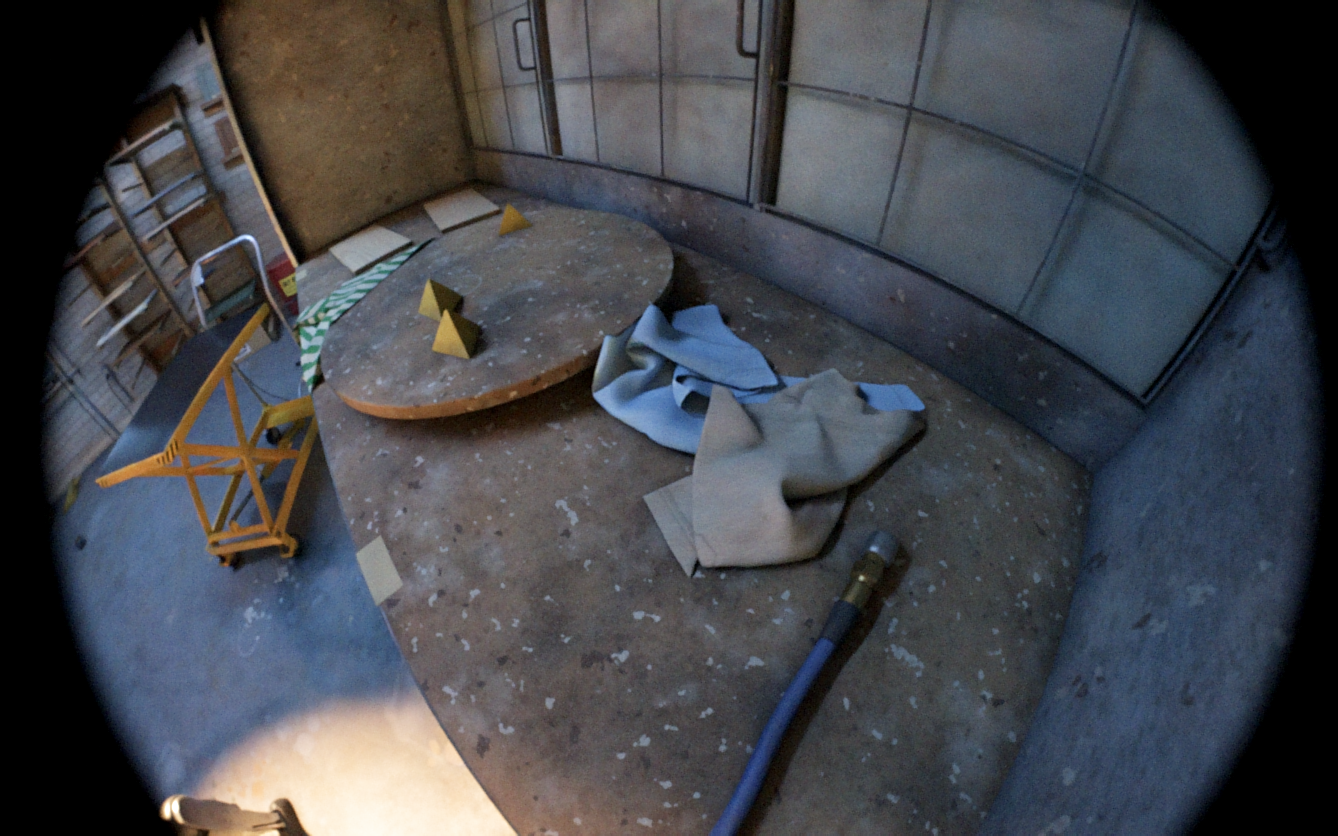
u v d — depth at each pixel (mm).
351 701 806
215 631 837
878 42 276
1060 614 251
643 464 358
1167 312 219
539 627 265
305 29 454
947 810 174
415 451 366
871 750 208
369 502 326
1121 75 147
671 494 335
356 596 1008
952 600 271
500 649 253
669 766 208
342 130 688
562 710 229
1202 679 88
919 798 183
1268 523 86
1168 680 110
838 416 375
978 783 182
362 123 715
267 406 1349
